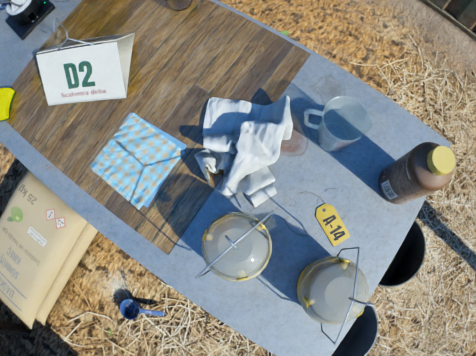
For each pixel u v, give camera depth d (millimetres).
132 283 1547
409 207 785
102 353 1475
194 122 822
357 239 772
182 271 759
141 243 770
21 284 1296
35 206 1362
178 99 833
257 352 1487
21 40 880
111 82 804
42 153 809
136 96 835
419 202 787
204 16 879
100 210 784
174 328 1506
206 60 853
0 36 888
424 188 612
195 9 884
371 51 1765
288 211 784
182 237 773
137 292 1539
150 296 1534
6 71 860
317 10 1813
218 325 1504
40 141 815
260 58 854
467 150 1658
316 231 776
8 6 809
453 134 1675
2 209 1603
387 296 1528
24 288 1293
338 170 802
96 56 760
